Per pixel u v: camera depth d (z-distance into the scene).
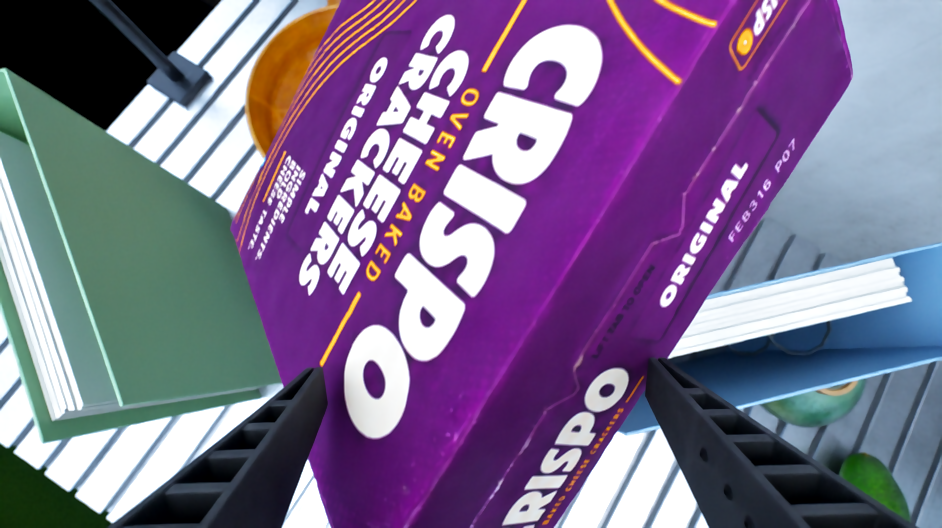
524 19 0.119
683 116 0.089
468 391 0.095
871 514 0.069
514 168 0.106
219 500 0.074
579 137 0.095
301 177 0.190
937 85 0.620
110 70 1.477
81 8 1.517
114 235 0.365
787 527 0.068
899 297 0.333
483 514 0.110
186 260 0.459
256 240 0.210
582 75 0.099
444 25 0.148
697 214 0.105
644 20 0.092
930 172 0.746
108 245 0.352
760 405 0.608
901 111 0.677
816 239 1.051
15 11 1.506
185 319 0.407
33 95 0.350
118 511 0.563
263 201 0.218
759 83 0.097
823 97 0.115
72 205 0.334
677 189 0.098
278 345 0.162
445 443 0.095
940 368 0.633
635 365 0.120
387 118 0.154
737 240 0.122
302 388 0.109
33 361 0.304
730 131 0.098
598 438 0.126
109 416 0.344
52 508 1.226
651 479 0.592
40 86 1.458
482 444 0.098
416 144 0.136
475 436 0.095
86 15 1.512
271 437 0.090
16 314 0.309
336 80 0.196
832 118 0.744
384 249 0.131
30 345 0.306
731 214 0.114
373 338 0.122
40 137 0.335
